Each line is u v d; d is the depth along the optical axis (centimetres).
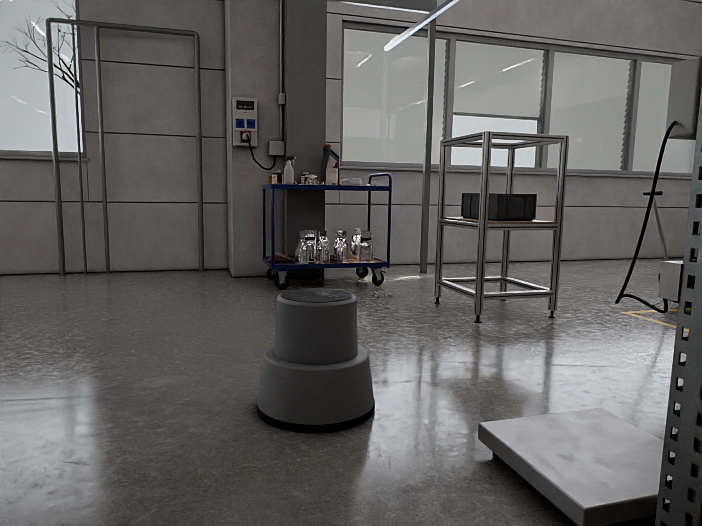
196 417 180.9
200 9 485.1
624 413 189.8
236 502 131.8
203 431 170.4
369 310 350.3
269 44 454.2
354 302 181.0
